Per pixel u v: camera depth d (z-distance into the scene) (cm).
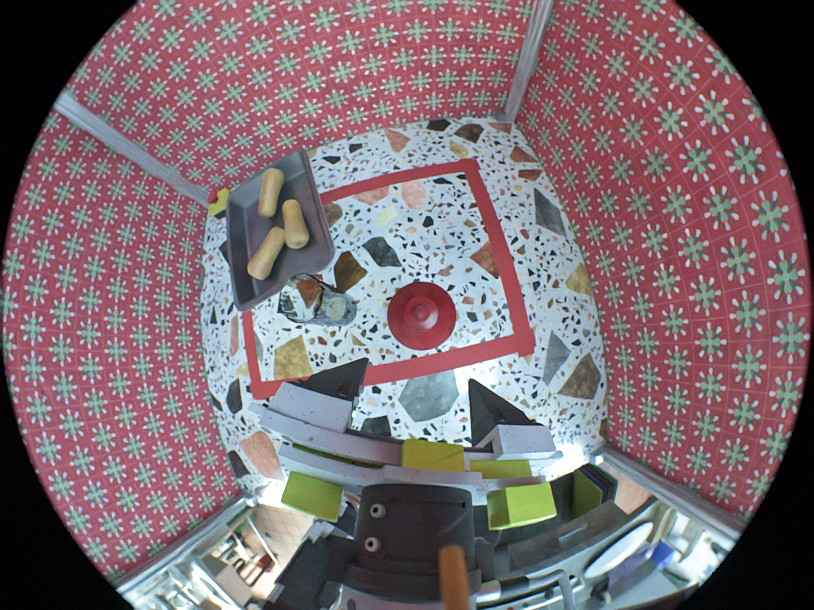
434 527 5.8
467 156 47.1
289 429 8.7
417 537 5.4
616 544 25.8
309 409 10.1
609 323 35.8
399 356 42.7
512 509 6.8
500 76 34.1
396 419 41.1
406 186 47.1
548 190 44.3
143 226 28.5
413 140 49.0
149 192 28.6
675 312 18.5
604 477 66.4
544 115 34.8
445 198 46.0
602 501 57.5
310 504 7.5
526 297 41.9
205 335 47.6
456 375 41.3
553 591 22.4
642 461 21.9
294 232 42.0
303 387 11.4
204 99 21.9
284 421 9.0
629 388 29.7
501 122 48.0
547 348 40.2
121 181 18.7
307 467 7.8
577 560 28.2
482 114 47.9
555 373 39.3
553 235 42.9
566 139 32.4
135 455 16.3
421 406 41.1
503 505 7.2
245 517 100.8
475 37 23.6
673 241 16.8
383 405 41.7
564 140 33.2
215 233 51.6
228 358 46.0
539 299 41.6
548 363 39.8
